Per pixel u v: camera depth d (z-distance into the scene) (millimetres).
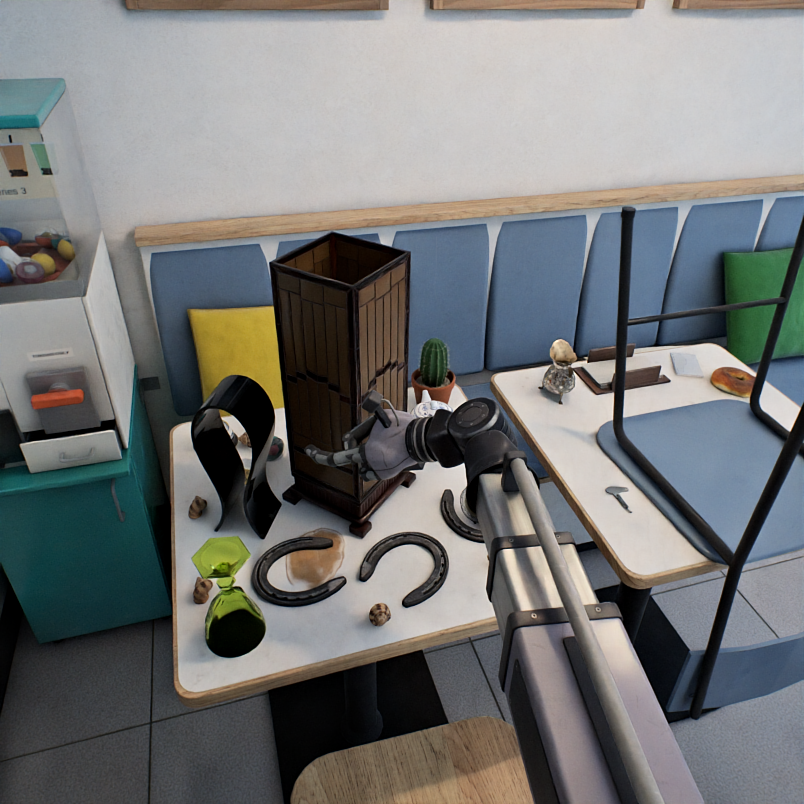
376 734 1546
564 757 459
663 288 2053
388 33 1517
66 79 1388
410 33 1531
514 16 1576
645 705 492
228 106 1504
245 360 1634
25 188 1447
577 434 1335
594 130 1793
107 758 1516
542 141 1767
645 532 1116
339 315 899
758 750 1563
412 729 1571
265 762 1516
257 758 1523
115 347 1488
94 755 1521
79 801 1440
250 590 1000
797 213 2066
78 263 1317
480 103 1664
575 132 1780
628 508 1156
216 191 1596
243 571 1030
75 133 1445
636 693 499
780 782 1504
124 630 1794
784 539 1094
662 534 1114
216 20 1408
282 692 1640
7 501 1445
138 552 1626
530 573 602
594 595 584
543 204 1771
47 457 1375
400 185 1719
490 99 1666
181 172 1550
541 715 486
